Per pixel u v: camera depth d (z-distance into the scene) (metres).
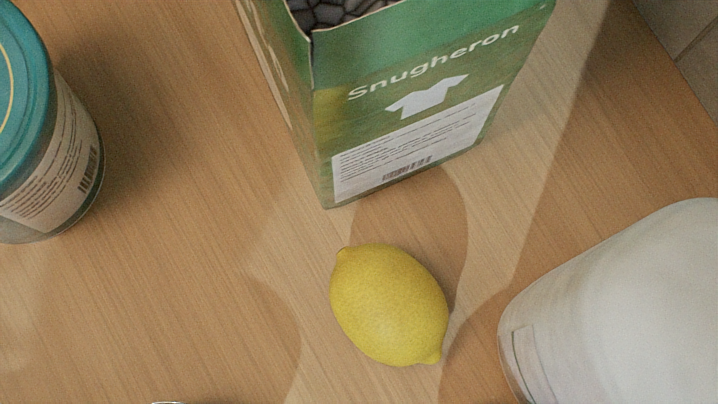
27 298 0.497
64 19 0.530
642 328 0.288
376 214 0.507
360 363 0.491
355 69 0.300
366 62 0.299
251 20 0.399
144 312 0.496
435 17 0.293
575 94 0.521
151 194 0.509
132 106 0.519
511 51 0.351
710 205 0.305
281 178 0.511
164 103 0.520
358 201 0.508
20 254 0.502
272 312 0.496
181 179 0.511
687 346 0.276
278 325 0.494
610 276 0.301
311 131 0.350
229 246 0.503
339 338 0.493
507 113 0.519
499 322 0.486
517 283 0.499
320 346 0.492
